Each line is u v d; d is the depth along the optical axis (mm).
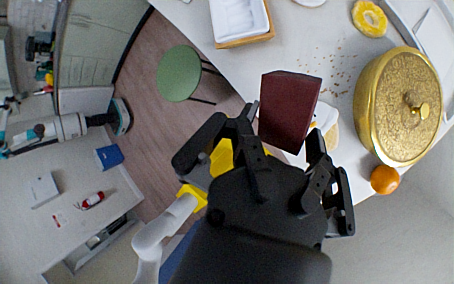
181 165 68
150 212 2147
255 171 65
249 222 55
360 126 143
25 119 685
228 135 107
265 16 129
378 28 85
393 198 426
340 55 140
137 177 1893
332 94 165
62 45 496
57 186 932
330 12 119
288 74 100
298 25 150
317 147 102
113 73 1283
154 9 943
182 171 67
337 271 386
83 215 1072
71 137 849
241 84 218
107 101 1540
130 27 923
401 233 244
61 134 718
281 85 95
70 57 650
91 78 1059
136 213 2581
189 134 1205
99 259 1329
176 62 557
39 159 810
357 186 179
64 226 775
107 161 1605
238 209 59
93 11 498
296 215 58
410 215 254
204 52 223
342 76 149
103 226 1217
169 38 993
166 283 575
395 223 314
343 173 81
